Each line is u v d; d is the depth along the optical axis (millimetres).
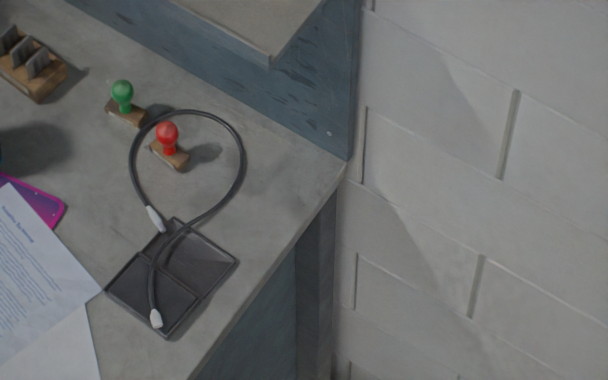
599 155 1789
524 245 2049
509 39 1720
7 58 2150
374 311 2496
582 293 2056
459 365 2461
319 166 2107
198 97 2161
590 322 2103
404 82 1916
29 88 2127
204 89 2168
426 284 2310
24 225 2051
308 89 2017
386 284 2391
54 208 2065
